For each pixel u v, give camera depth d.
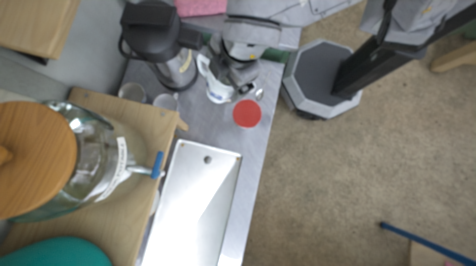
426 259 1.417
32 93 0.611
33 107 0.397
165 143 0.690
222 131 0.948
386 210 1.667
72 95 0.712
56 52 0.418
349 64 1.420
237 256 0.872
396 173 1.709
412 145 1.742
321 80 1.559
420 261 1.414
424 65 1.844
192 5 0.892
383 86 1.816
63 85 0.699
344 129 1.760
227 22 0.326
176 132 0.944
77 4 0.439
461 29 1.795
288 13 0.327
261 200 1.674
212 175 0.917
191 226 0.887
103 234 0.649
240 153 0.934
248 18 0.311
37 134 0.387
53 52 0.412
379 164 1.719
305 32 1.887
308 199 1.677
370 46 1.211
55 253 0.536
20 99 0.590
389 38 0.635
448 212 1.670
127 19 0.619
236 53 0.371
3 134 0.386
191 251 0.873
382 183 1.697
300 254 1.618
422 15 0.530
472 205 1.680
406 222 1.656
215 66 0.421
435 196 1.685
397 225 1.652
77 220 0.654
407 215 1.663
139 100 0.957
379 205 1.672
